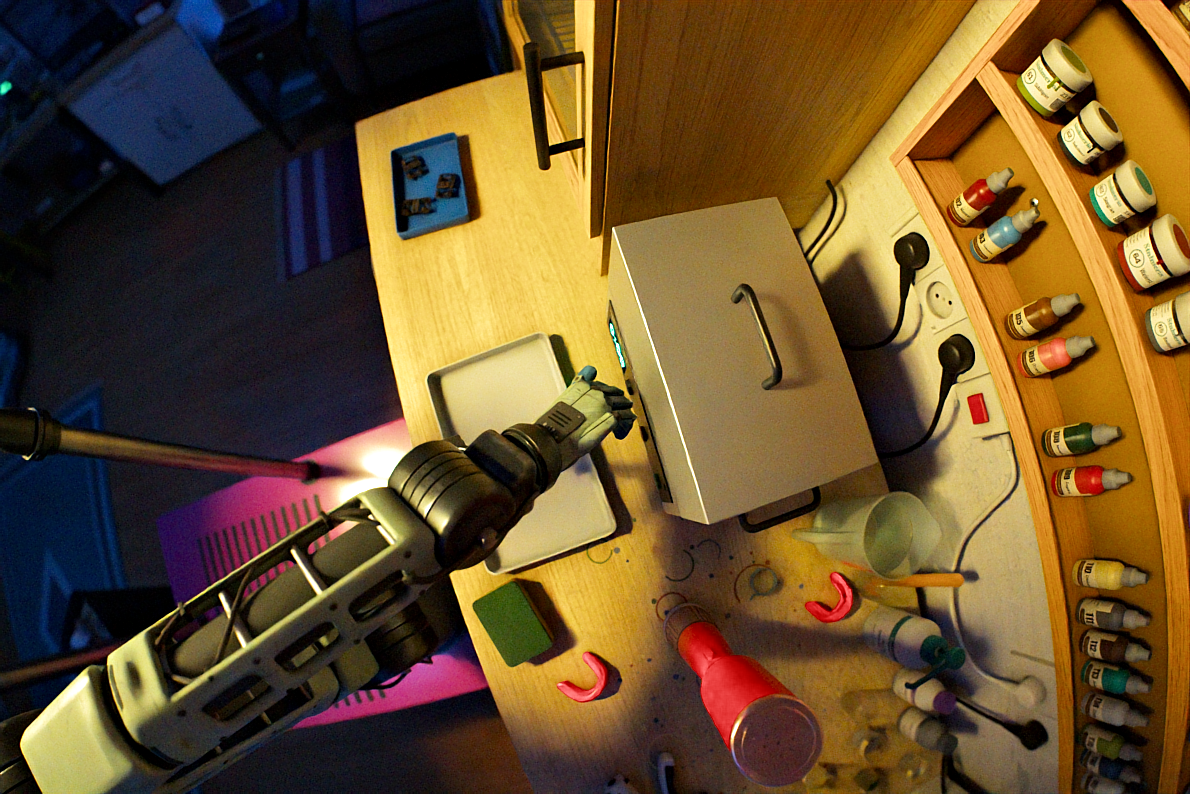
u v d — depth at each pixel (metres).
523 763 0.535
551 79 0.560
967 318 0.381
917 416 0.553
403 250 0.636
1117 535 0.273
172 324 1.478
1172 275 0.170
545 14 0.484
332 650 0.271
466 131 0.672
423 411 0.602
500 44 0.989
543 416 0.438
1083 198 0.211
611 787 0.512
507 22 0.567
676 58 0.290
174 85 1.133
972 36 0.266
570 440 0.427
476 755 1.298
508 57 1.040
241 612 0.237
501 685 0.552
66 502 1.329
